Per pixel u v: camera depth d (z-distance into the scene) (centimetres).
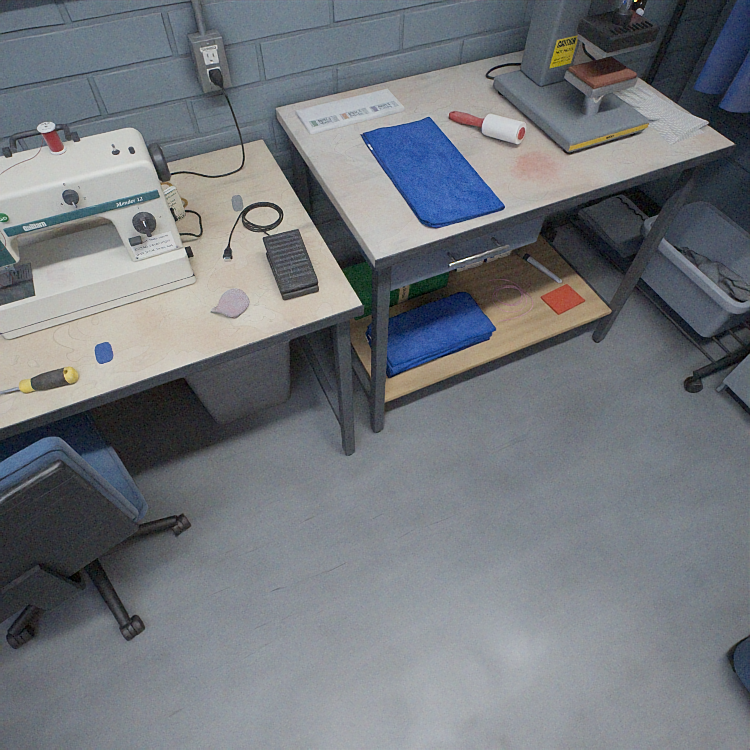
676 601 157.2
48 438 86.3
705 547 166.2
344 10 136.9
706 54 201.6
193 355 109.9
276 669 146.6
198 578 160.0
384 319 137.9
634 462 182.4
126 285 113.3
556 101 142.6
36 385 102.9
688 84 211.9
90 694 143.0
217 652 148.9
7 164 96.5
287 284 116.2
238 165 146.5
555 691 144.1
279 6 129.9
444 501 174.1
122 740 137.3
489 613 155.0
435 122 144.6
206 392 168.1
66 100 125.8
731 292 199.8
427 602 156.6
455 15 150.5
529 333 189.6
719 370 204.3
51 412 102.2
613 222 225.6
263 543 166.0
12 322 108.4
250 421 190.5
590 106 136.6
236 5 125.9
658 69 199.9
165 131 140.8
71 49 118.7
